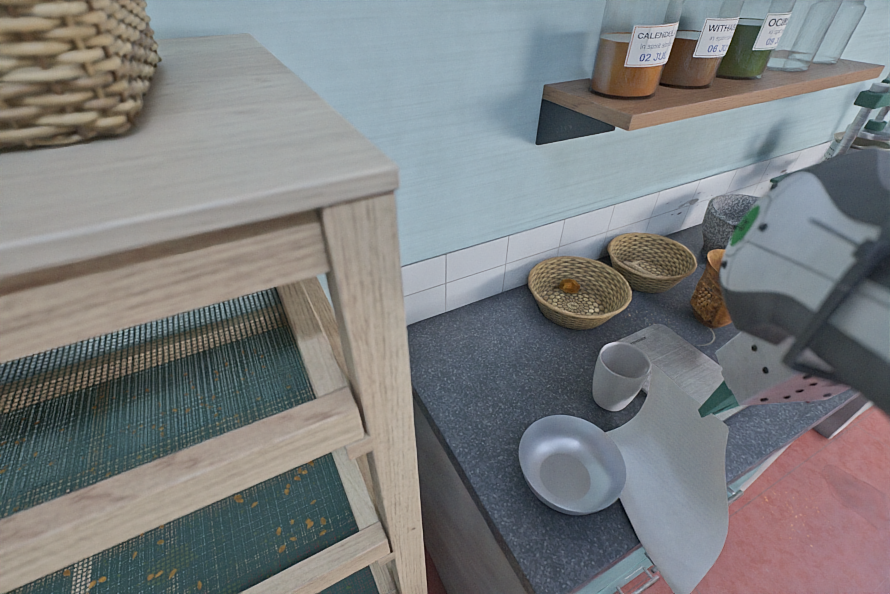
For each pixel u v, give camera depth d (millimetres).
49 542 223
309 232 197
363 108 599
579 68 728
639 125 596
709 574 1265
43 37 177
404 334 258
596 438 643
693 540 517
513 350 836
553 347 842
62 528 222
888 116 1395
